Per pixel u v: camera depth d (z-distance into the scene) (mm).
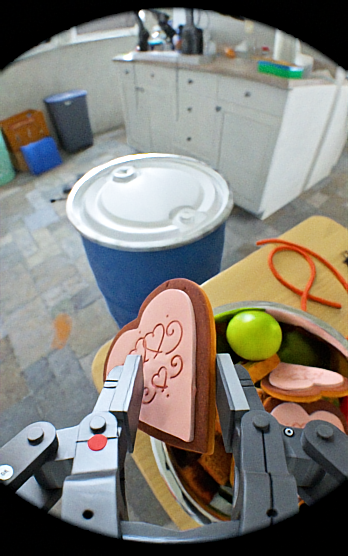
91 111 2780
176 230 539
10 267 1489
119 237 542
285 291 402
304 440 62
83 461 57
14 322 1229
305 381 206
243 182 1561
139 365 104
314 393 185
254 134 1302
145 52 1544
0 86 1960
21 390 1003
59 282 1398
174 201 610
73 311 1269
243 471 51
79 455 58
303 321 264
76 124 2408
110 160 2414
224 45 1613
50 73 2209
